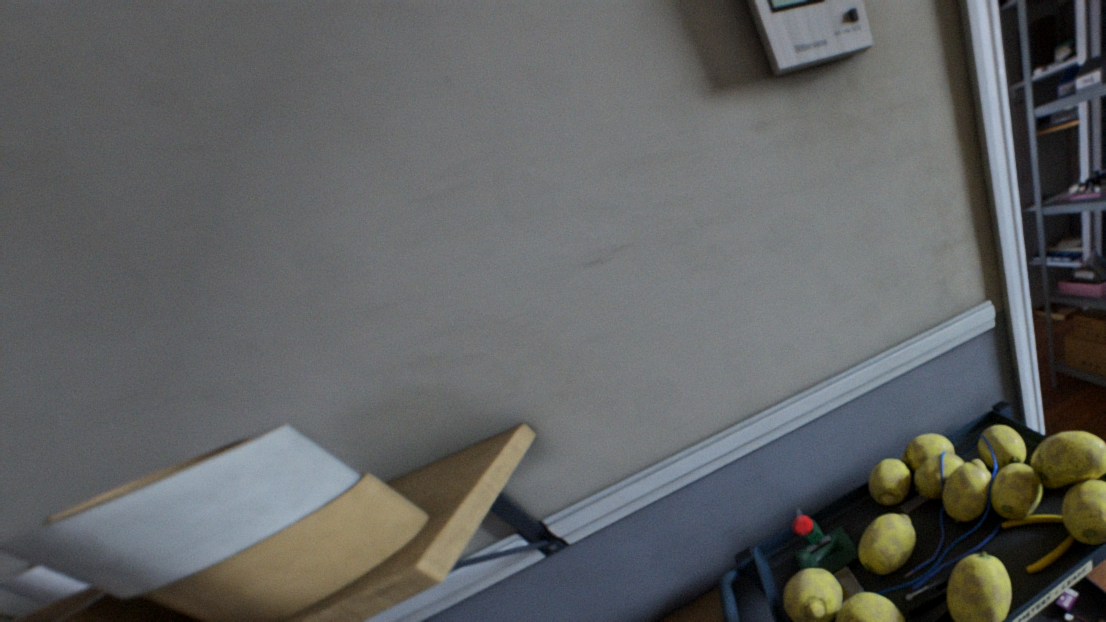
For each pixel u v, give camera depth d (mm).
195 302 361
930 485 658
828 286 614
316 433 428
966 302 741
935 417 818
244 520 250
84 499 376
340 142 362
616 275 491
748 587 772
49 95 297
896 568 584
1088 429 2075
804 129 520
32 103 295
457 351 453
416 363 441
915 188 615
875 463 794
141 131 318
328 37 339
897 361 707
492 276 442
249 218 356
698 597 729
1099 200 1654
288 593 267
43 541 212
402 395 446
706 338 565
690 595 720
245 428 404
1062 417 2215
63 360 342
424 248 411
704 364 577
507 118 402
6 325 324
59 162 308
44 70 292
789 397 657
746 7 449
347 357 416
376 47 351
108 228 328
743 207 523
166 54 310
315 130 354
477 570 537
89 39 295
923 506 702
